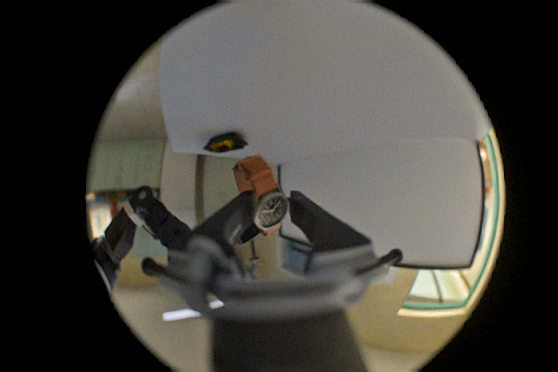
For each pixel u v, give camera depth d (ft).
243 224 0.317
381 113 0.859
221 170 6.549
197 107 0.690
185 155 4.339
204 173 5.761
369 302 2.383
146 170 2.965
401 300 1.726
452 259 0.628
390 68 0.321
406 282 1.774
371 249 0.196
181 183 4.323
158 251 3.678
